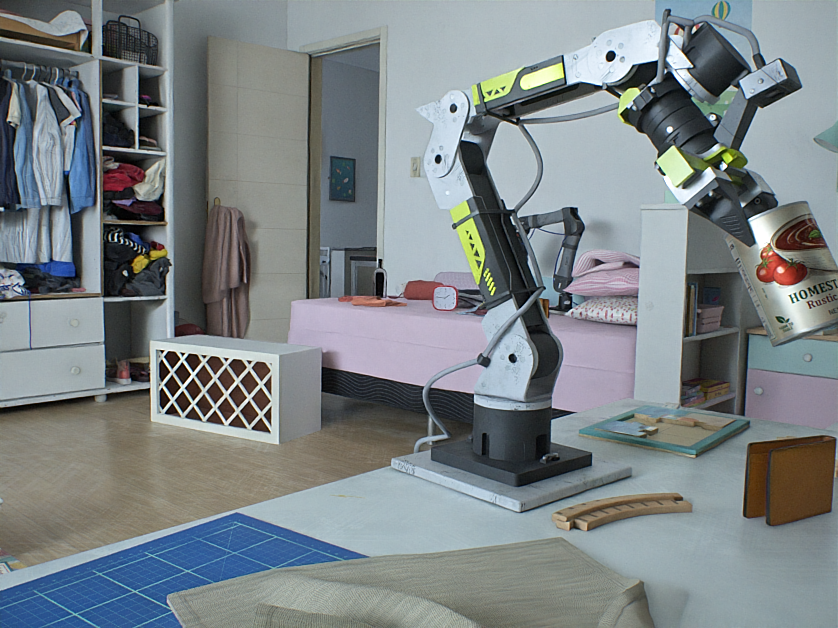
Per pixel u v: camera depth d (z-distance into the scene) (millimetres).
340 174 8086
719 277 2940
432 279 4536
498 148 4177
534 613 573
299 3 5220
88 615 561
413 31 4545
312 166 5290
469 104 928
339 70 7986
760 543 732
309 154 5279
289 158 5133
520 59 4055
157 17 4247
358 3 4842
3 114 3600
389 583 619
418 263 4604
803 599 614
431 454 953
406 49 4589
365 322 3497
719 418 1218
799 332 680
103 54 3978
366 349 3501
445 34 4385
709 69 748
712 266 2660
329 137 7950
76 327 3880
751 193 784
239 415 3397
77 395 3882
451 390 3188
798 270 684
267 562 664
